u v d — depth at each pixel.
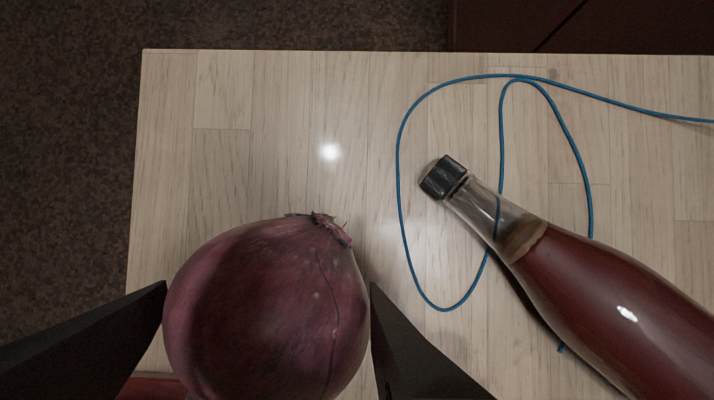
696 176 0.235
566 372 0.229
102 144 1.014
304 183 0.243
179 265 0.241
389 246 0.238
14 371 0.074
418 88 0.245
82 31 1.040
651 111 0.236
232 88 0.249
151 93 0.250
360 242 0.239
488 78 0.244
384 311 0.099
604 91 0.241
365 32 1.015
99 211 1.001
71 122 1.021
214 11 1.032
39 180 1.012
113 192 1.004
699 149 0.237
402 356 0.078
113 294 0.984
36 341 0.083
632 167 0.237
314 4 1.025
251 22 1.027
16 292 0.992
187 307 0.099
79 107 1.024
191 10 1.034
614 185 0.237
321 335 0.101
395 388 0.077
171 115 0.249
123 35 1.035
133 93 1.022
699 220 0.233
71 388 0.086
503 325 0.232
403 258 0.237
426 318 0.234
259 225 0.119
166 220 0.244
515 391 0.229
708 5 0.358
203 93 0.249
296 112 0.246
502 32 0.550
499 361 0.231
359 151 0.243
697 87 0.239
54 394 0.082
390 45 1.010
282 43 1.020
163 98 0.250
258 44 1.021
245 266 0.102
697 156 0.236
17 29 1.046
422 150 0.242
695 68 0.240
